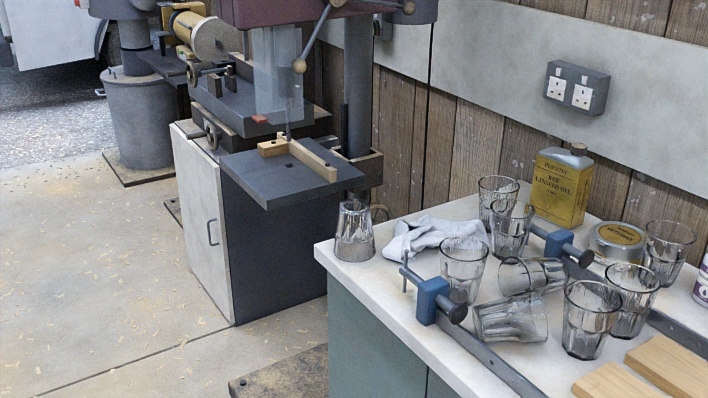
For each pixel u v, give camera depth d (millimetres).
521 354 1045
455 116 1868
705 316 1138
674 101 1251
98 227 3073
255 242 2298
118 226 3083
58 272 2727
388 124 2176
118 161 3697
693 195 1286
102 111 4551
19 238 2975
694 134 1232
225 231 2212
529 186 1606
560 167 1373
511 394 964
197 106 2371
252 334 2373
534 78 1544
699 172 1242
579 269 1221
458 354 1044
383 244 1350
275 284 2429
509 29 1574
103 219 3144
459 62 1761
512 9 1550
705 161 1227
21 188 3441
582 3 1399
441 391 1090
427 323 1103
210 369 2205
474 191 1873
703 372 978
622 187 1428
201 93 2334
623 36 1311
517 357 1038
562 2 1444
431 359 1054
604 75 1357
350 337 1352
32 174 3601
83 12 4410
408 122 2073
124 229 3058
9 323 2417
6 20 4213
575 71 1391
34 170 3649
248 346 2313
